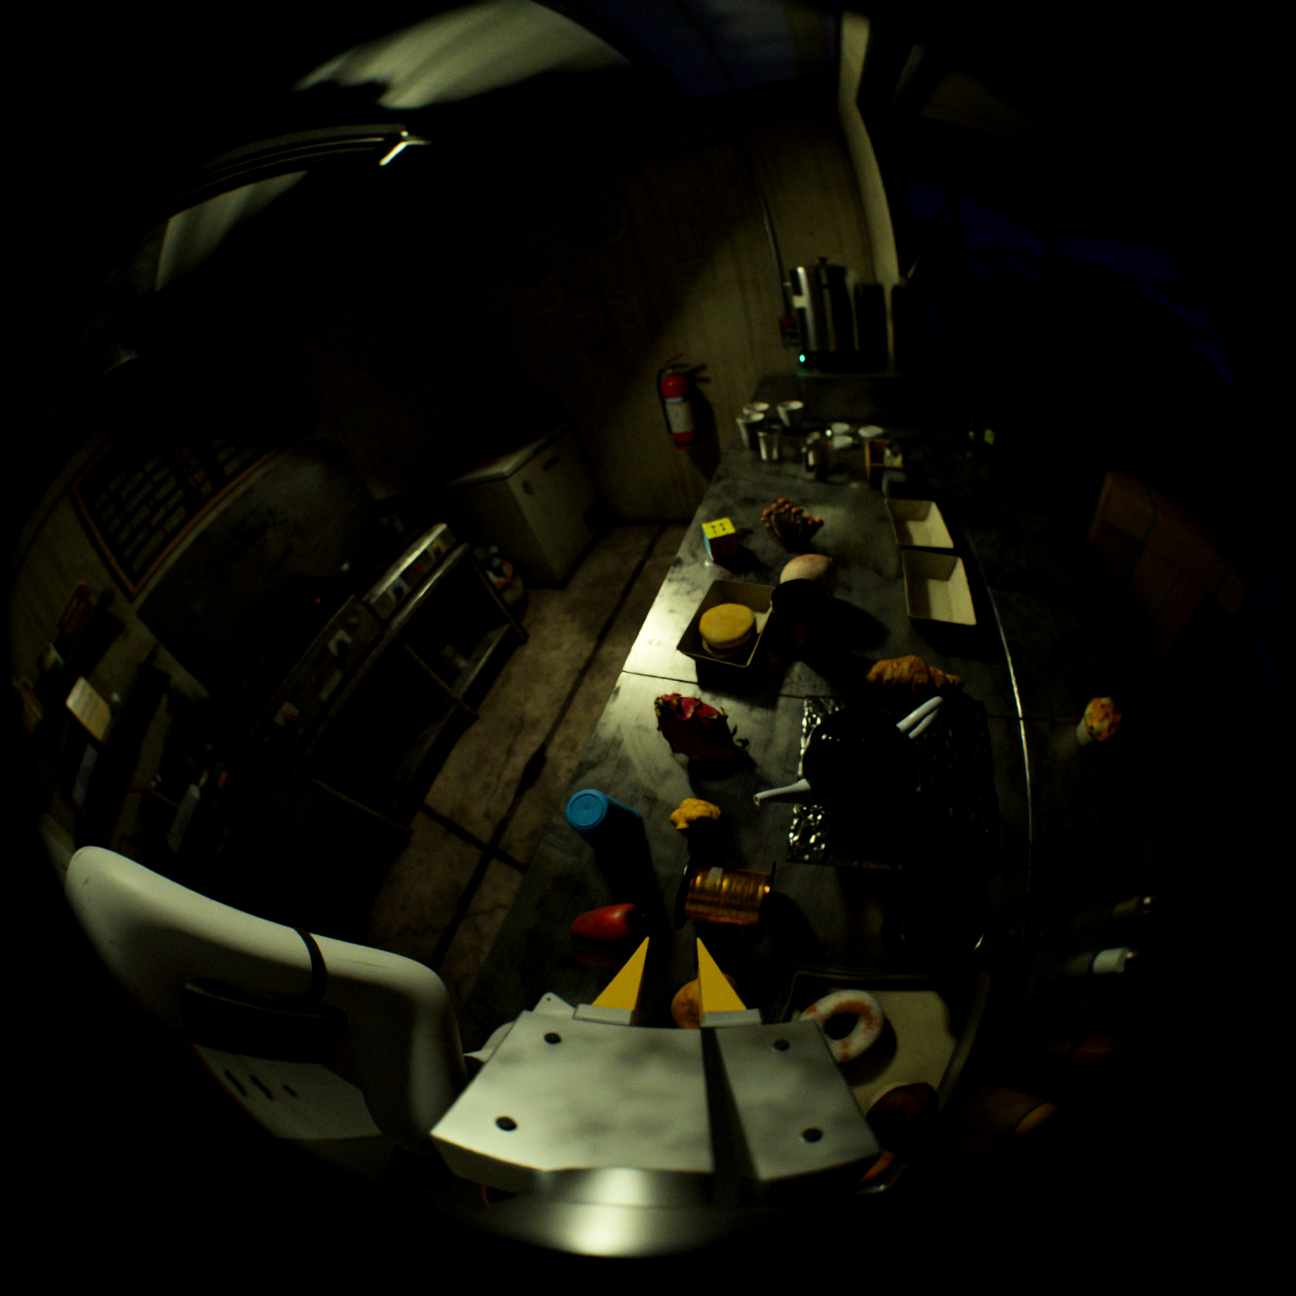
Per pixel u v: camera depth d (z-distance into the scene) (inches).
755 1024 3.84
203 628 36.40
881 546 26.13
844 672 20.12
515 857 50.58
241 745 31.54
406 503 63.75
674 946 12.81
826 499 32.01
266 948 3.05
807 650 21.71
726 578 28.04
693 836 16.13
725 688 21.69
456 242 54.34
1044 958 5.86
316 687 41.43
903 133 75.41
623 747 20.68
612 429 86.13
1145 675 28.69
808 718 18.92
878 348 49.70
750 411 42.71
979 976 7.08
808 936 11.68
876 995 8.64
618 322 65.06
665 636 25.64
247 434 38.27
